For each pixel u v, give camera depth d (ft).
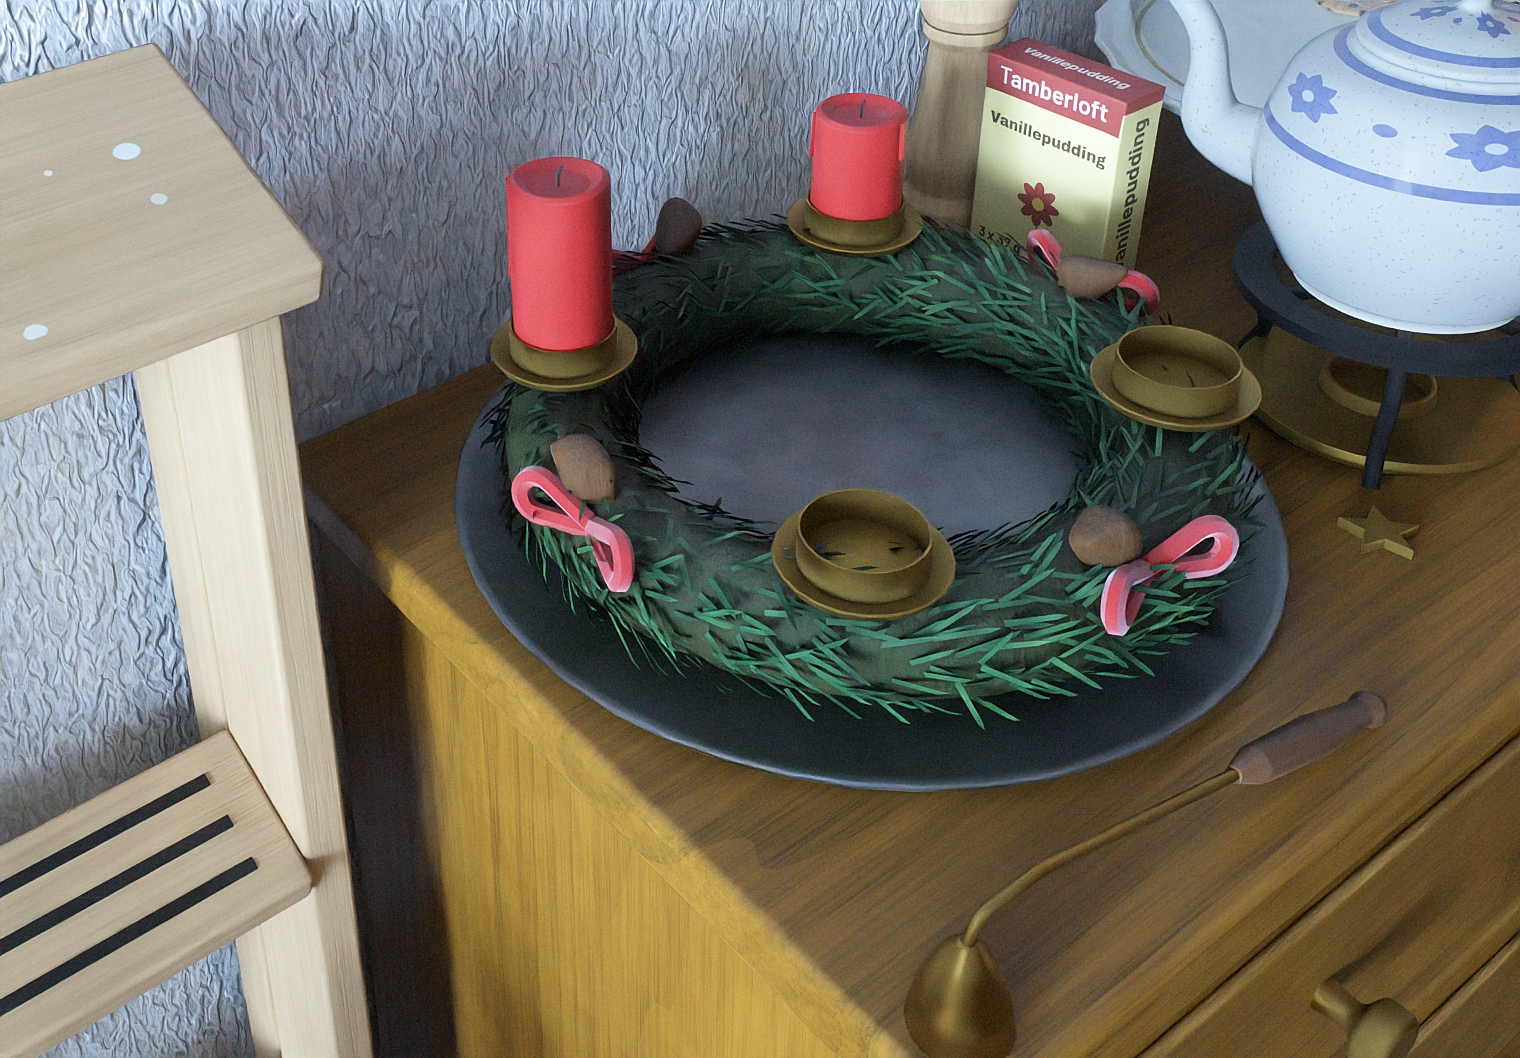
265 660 2.307
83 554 2.548
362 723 2.834
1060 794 1.965
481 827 2.539
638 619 2.096
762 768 1.982
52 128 2.039
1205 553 2.058
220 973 3.094
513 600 2.261
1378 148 2.199
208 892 2.391
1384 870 2.083
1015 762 1.983
